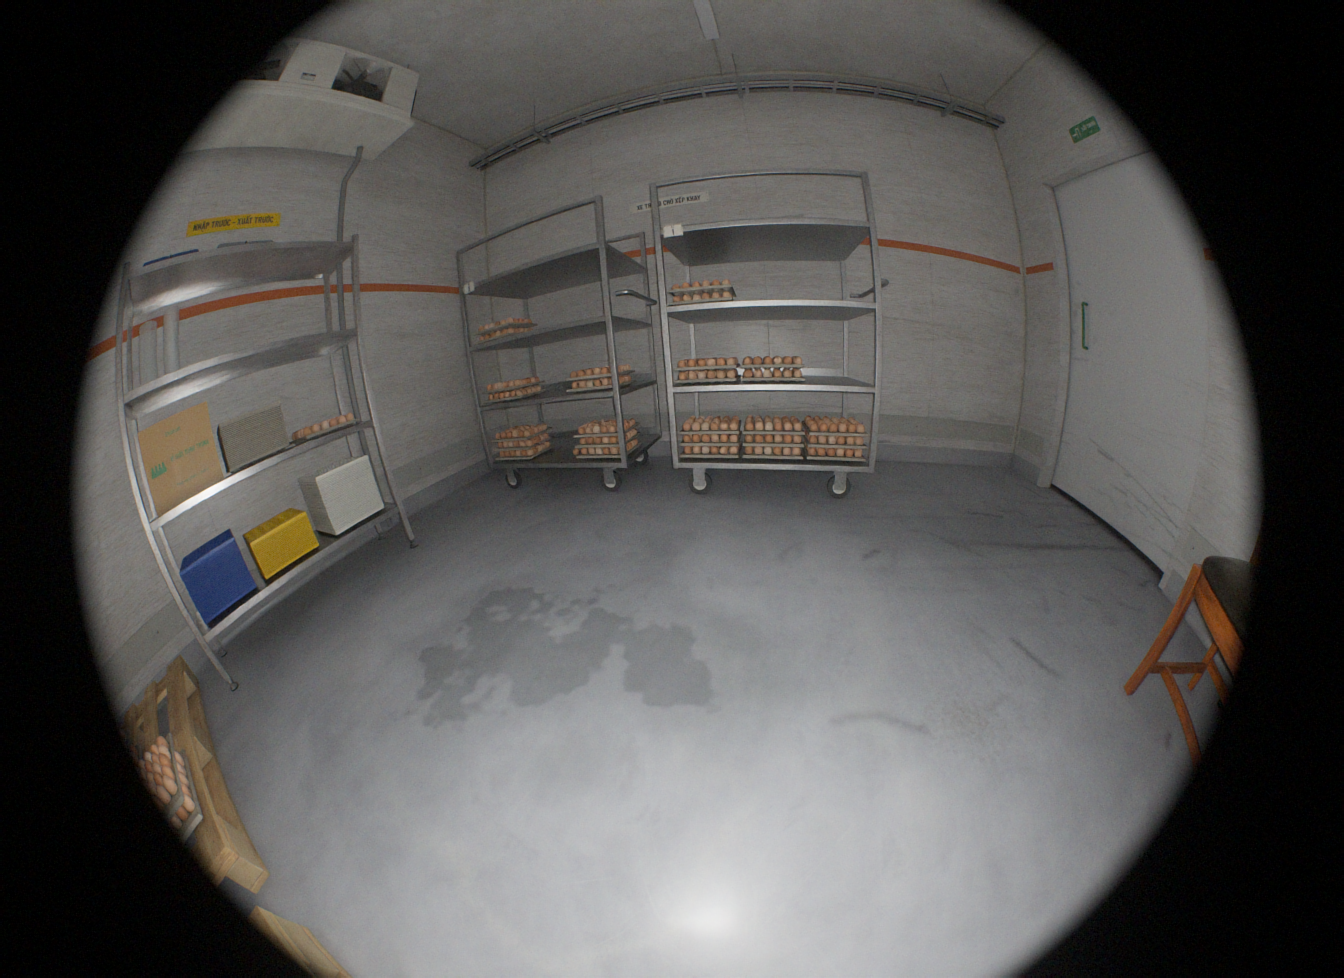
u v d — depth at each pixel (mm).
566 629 962
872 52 689
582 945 217
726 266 1931
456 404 2241
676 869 360
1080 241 661
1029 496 1388
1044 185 672
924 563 1056
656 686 759
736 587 1093
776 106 1310
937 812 337
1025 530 1098
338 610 987
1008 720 438
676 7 595
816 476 1953
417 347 1824
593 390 1848
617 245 2030
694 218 1838
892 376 1914
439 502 2069
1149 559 533
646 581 1166
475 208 1977
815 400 2131
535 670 812
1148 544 554
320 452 1260
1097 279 657
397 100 639
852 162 1381
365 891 178
